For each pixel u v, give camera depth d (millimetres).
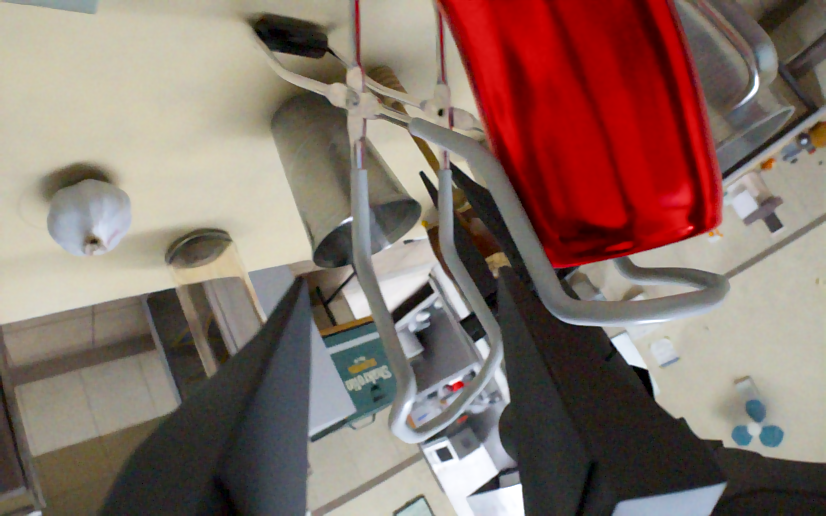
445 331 5047
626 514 68
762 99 225
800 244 2558
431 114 220
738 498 201
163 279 421
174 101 249
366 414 2293
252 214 401
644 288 3409
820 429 2572
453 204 287
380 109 164
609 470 70
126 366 2244
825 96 2288
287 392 113
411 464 2809
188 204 341
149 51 211
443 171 216
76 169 251
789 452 2737
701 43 237
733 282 2916
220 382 96
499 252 561
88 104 218
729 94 228
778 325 2727
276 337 110
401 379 170
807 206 2490
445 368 5146
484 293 270
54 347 1992
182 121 265
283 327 114
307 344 133
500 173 135
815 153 2399
